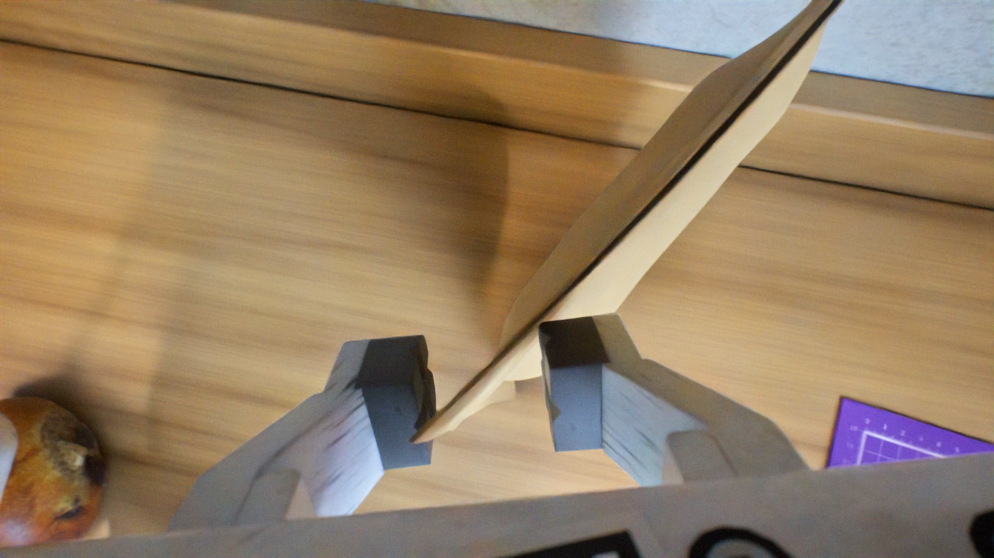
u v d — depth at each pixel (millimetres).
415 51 274
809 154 296
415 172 331
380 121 338
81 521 287
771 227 316
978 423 293
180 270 328
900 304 305
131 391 317
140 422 313
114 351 321
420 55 277
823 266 311
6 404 287
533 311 113
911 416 295
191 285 326
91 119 347
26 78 355
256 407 312
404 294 319
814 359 302
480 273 319
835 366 301
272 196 333
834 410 297
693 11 238
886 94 253
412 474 302
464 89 302
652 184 108
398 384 79
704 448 59
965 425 293
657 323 309
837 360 302
